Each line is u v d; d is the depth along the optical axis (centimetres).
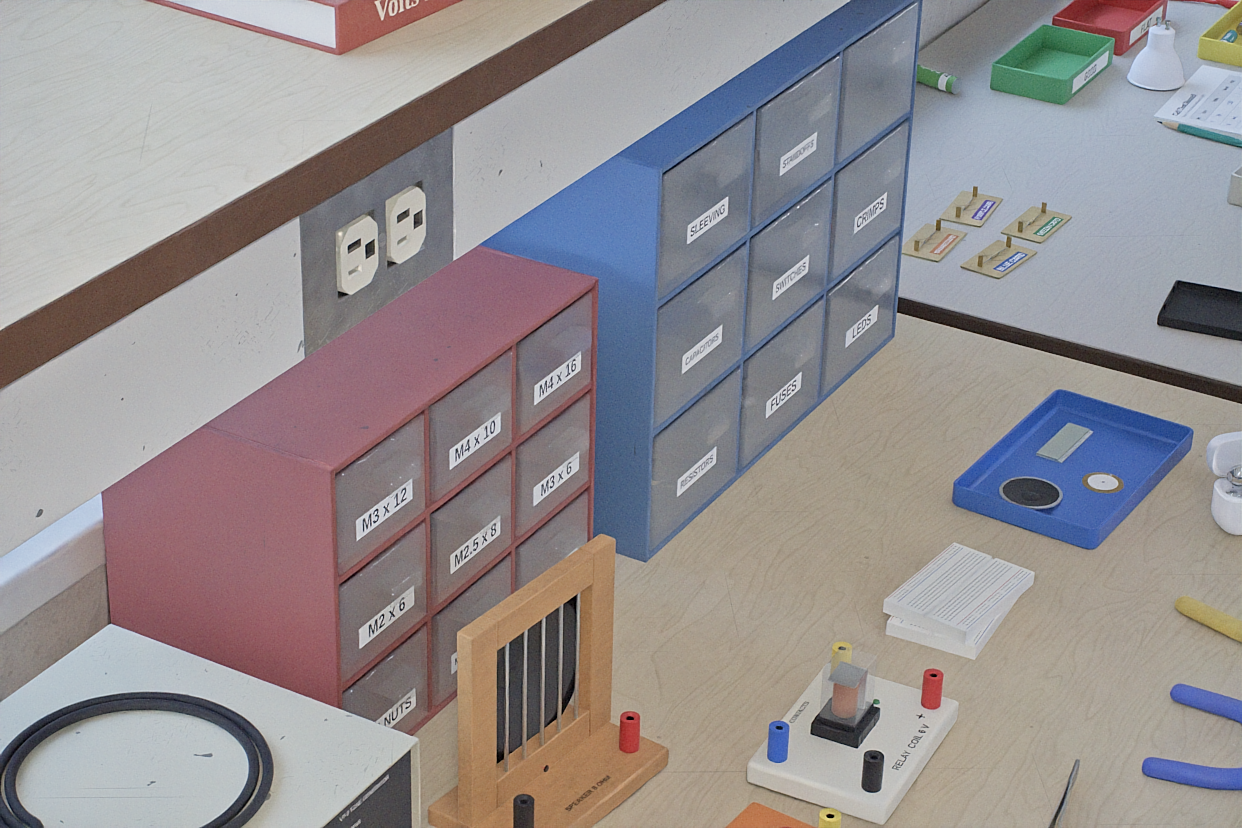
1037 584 158.7
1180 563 161.3
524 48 120.2
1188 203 209.2
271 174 105.7
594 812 136.1
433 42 119.2
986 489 168.2
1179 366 184.3
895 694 145.4
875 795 137.2
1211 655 152.4
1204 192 211.1
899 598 153.8
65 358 101.8
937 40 240.2
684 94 143.0
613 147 137.3
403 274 122.2
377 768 126.8
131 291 99.1
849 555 161.1
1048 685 149.3
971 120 223.4
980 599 153.9
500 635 130.8
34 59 116.2
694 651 151.5
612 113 136.2
